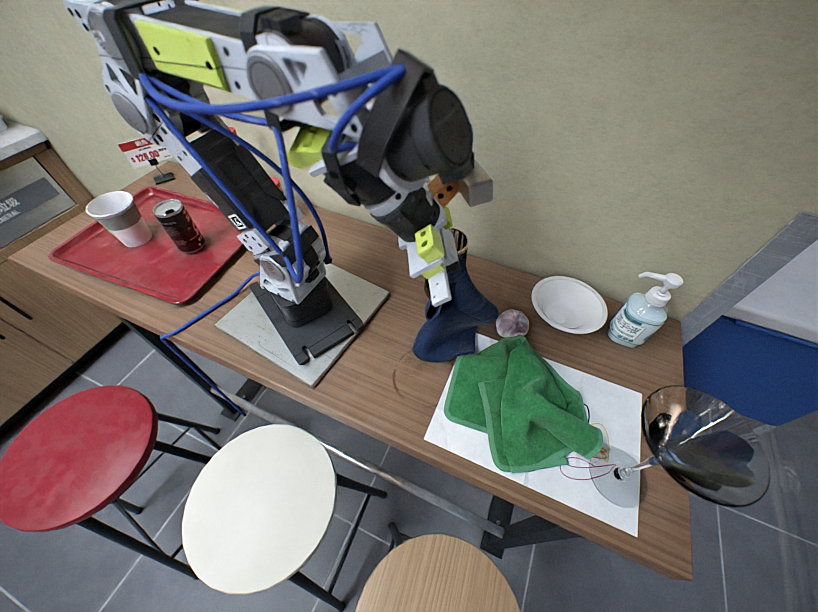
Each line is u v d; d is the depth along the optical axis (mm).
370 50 280
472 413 527
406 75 230
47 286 1308
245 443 781
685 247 549
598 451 474
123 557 1163
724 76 390
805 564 1189
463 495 1298
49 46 815
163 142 403
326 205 827
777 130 405
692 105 420
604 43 411
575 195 561
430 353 581
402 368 575
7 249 1171
